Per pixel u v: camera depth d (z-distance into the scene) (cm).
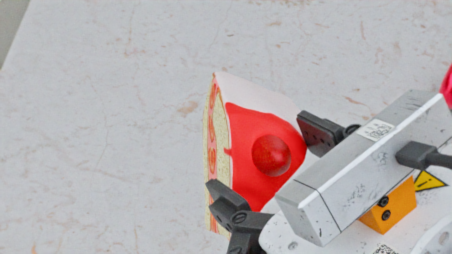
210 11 96.6
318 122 50.4
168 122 88.3
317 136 51.0
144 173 85.0
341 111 89.2
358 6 97.1
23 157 86.0
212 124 54.5
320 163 38.5
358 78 91.5
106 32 94.8
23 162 85.6
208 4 97.1
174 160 85.9
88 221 82.1
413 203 40.1
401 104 39.7
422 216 39.7
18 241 80.9
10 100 89.8
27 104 89.5
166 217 82.4
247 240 45.6
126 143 86.9
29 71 91.8
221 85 53.5
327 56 93.1
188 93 90.4
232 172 51.1
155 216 82.4
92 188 84.1
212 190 49.5
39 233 81.4
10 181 84.4
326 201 36.7
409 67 92.4
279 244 42.5
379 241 39.5
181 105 89.5
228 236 52.1
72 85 90.9
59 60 92.7
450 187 40.9
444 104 38.9
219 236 81.3
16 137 87.3
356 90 90.7
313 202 36.4
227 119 51.2
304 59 92.9
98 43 94.0
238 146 50.9
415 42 94.3
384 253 38.8
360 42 94.2
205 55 93.1
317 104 89.7
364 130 39.2
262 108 52.7
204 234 81.4
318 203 36.5
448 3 97.4
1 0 167.4
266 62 92.7
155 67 92.2
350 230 40.8
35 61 92.6
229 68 92.2
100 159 85.9
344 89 90.7
